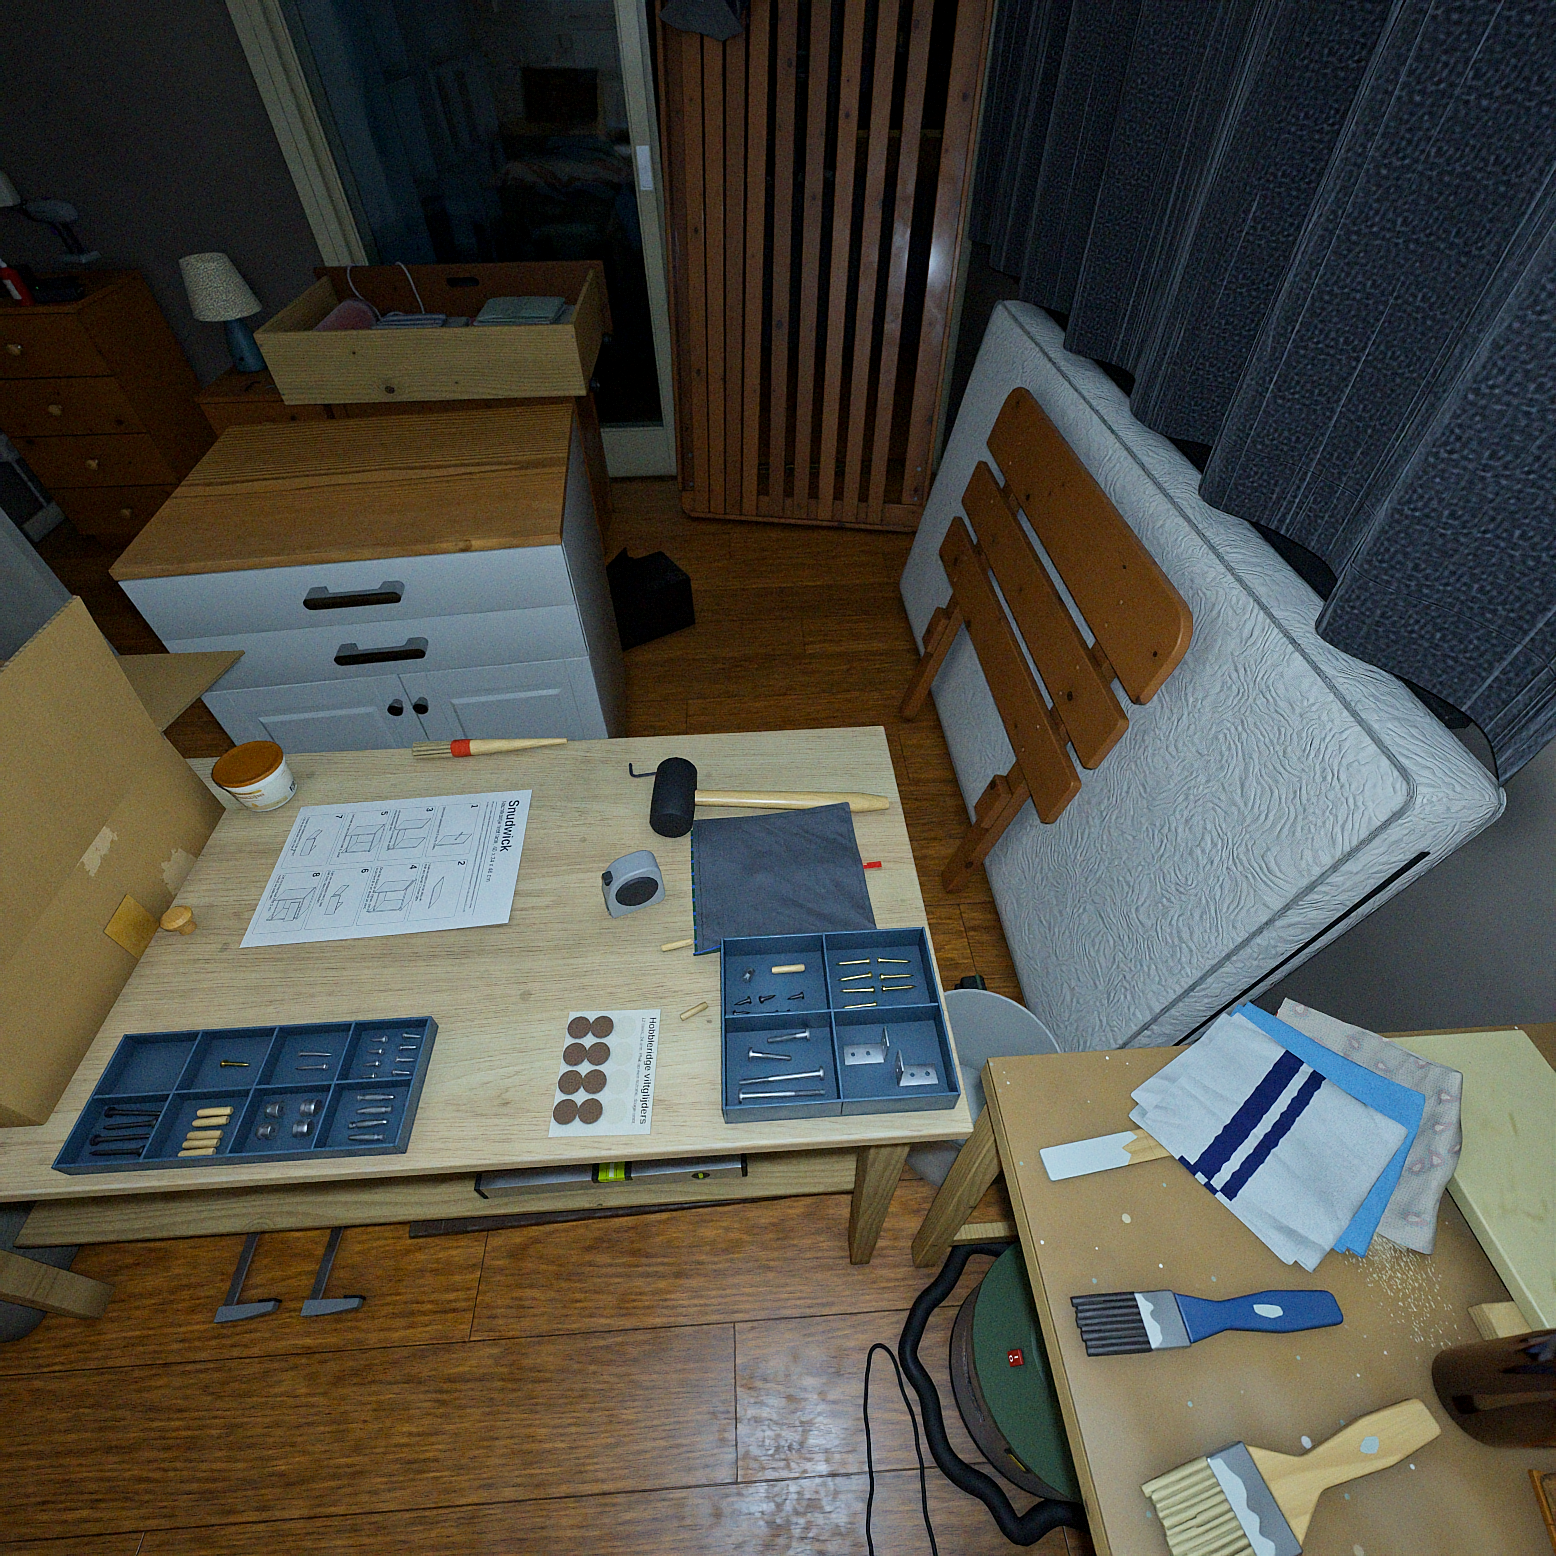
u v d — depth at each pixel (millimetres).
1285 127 1006
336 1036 773
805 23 8384
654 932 857
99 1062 761
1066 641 1364
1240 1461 532
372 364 2188
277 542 1357
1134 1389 572
